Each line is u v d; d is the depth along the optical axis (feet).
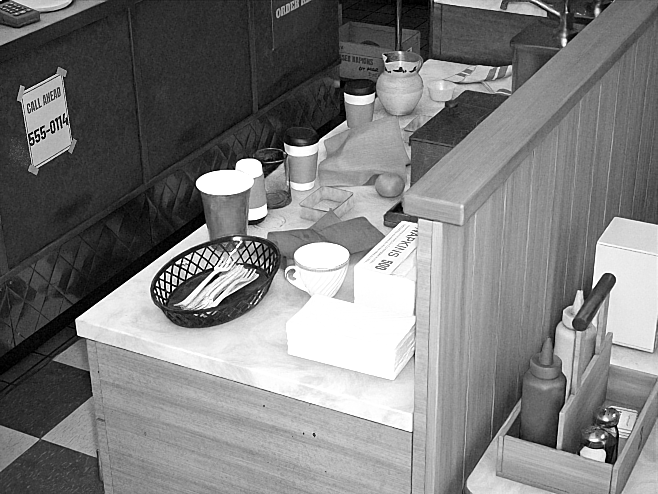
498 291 5.672
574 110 6.222
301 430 5.633
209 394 5.817
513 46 7.608
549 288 6.512
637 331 6.541
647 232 6.515
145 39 11.642
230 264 6.409
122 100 11.513
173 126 12.384
